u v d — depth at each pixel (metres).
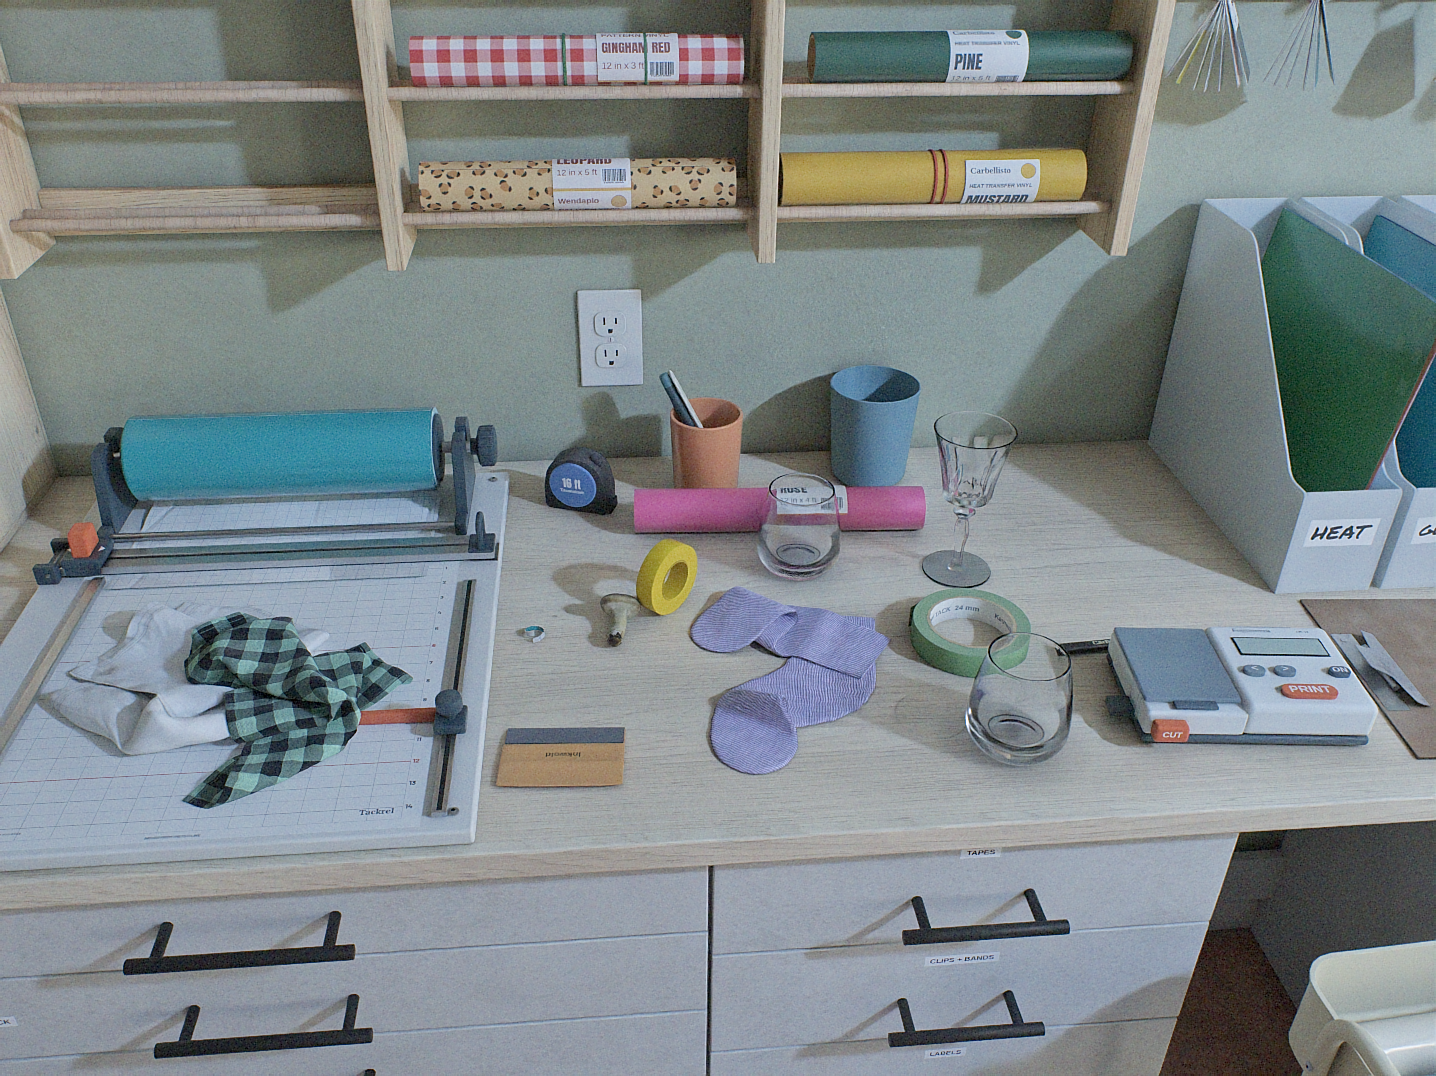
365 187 1.241
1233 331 1.276
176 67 1.180
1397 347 1.144
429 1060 1.068
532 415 1.409
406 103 1.217
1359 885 1.690
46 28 1.152
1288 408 1.301
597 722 1.042
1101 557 1.271
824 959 1.046
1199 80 1.278
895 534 1.305
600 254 1.316
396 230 1.175
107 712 0.987
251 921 0.958
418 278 1.312
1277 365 1.327
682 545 1.154
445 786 0.944
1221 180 1.337
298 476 1.245
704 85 1.150
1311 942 1.814
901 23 1.220
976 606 1.166
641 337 1.366
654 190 1.192
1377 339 1.173
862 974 1.061
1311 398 1.264
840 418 1.348
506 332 1.353
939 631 1.158
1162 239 1.367
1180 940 1.076
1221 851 1.020
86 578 1.190
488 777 0.983
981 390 1.446
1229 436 1.293
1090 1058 1.156
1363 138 1.327
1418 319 1.118
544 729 1.029
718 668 1.106
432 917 0.975
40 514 1.320
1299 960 1.848
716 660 1.116
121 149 1.215
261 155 1.230
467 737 1.001
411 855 0.912
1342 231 1.243
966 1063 1.142
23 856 0.887
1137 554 1.277
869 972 1.060
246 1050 0.972
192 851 0.898
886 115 1.267
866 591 1.213
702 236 1.316
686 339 1.377
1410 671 1.109
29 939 0.946
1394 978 1.037
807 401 1.432
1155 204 1.344
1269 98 1.294
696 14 1.198
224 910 0.949
